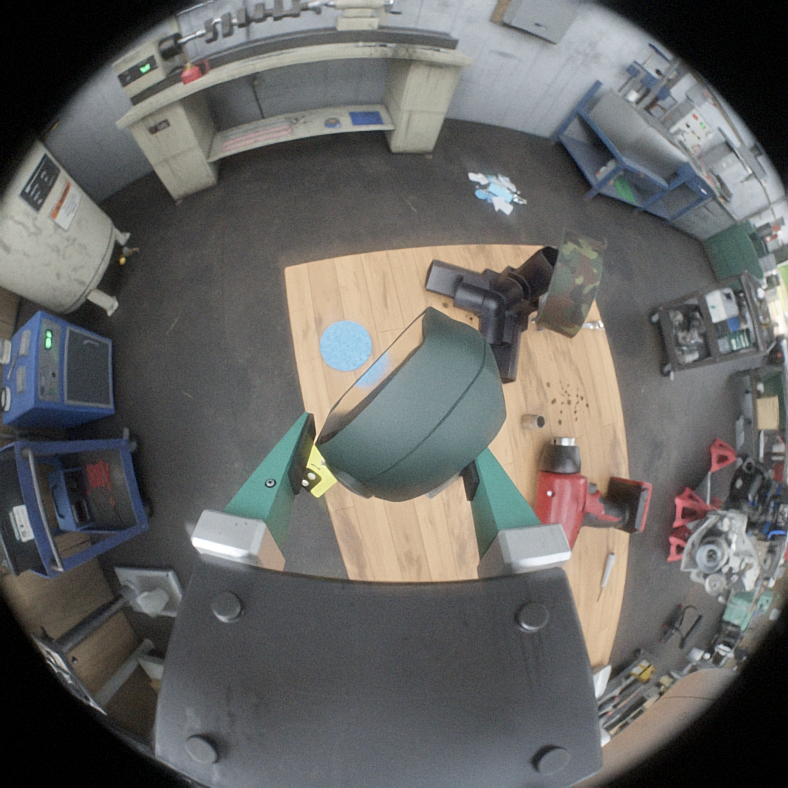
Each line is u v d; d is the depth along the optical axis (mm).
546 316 300
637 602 1412
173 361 1130
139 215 1130
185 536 1062
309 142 1333
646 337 1572
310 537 1161
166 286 1146
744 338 852
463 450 85
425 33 568
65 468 830
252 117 1146
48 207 334
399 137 1252
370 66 969
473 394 82
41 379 515
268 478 81
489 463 93
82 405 771
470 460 87
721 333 1135
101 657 470
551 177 1588
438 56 642
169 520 1055
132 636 834
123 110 503
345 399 128
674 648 1530
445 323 98
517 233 1459
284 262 1249
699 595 1621
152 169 1137
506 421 419
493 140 1547
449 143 1476
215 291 1188
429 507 392
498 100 1302
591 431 443
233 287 1203
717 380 1790
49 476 662
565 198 1580
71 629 327
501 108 1385
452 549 391
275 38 470
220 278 1196
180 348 1141
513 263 448
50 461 734
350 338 394
